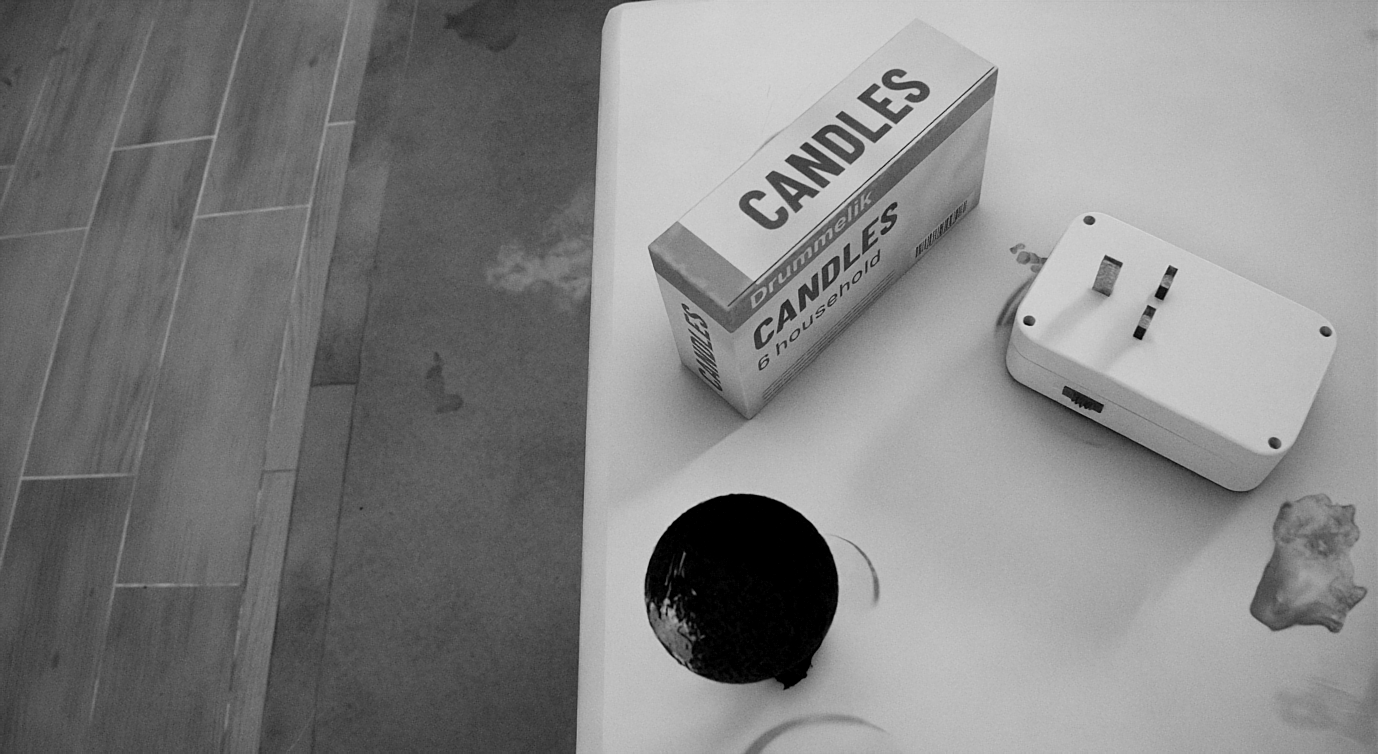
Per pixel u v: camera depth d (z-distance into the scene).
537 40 1.829
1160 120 0.564
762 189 0.453
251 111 1.847
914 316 0.530
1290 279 0.512
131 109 1.895
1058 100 0.578
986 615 0.460
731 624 0.340
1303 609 0.441
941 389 0.511
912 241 0.521
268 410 1.567
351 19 1.917
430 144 1.755
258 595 1.436
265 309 1.650
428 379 1.555
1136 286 0.473
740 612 0.338
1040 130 0.570
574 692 1.326
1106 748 0.428
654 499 0.505
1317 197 0.530
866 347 0.526
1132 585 0.457
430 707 1.339
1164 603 0.452
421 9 1.903
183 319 1.663
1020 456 0.491
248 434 1.553
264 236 1.715
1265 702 0.427
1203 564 0.457
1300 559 0.451
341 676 1.371
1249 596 0.447
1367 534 0.451
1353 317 0.498
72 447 1.583
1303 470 0.469
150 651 1.418
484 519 1.446
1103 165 0.556
